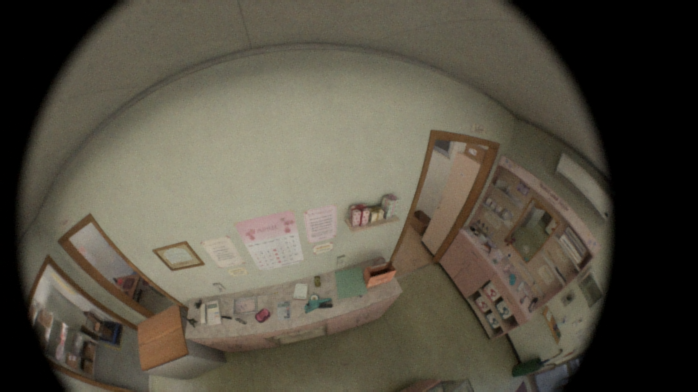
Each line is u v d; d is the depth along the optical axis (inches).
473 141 34.65
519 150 34.85
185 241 34.51
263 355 64.18
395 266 96.72
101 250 54.80
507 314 40.94
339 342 67.97
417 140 32.36
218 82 17.32
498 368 33.29
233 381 52.77
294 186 33.69
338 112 25.58
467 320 61.56
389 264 52.67
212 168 26.41
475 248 61.69
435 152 89.86
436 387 31.72
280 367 59.92
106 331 44.21
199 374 51.54
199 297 52.42
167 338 41.59
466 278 68.46
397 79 22.28
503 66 5.99
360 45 16.76
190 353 40.45
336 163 32.47
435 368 48.95
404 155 34.53
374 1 4.95
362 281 52.12
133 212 25.03
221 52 13.07
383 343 64.64
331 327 57.38
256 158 27.80
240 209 33.81
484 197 58.03
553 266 21.53
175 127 19.31
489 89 18.26
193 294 50.35
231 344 50.52
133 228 27.25
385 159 34.27
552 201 20.93
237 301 51.66
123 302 44.00
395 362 56.52
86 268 26.62
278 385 53.21
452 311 68.24
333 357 62.72
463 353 49.28
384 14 6.74
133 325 49.65
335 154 31.09
